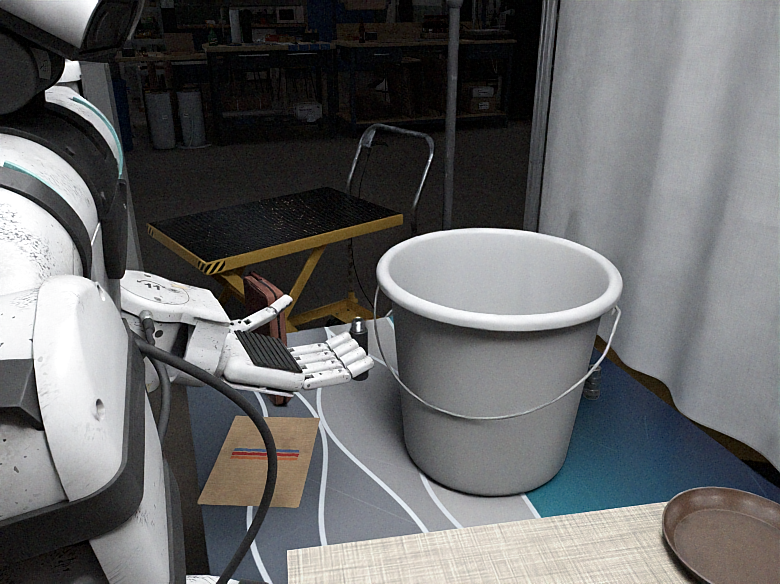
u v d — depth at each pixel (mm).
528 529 776
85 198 375
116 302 500
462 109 7130
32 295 248
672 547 713
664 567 723
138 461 253
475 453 788
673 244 998
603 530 774
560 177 1220
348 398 1036
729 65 863
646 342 1080
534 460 799
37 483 221
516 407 749
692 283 977
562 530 774
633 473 869
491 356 715
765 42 787
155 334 591
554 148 1226
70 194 351
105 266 426
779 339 845
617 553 742
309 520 794
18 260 269
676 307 1021
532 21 7195
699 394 958
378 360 1144
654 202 1004
